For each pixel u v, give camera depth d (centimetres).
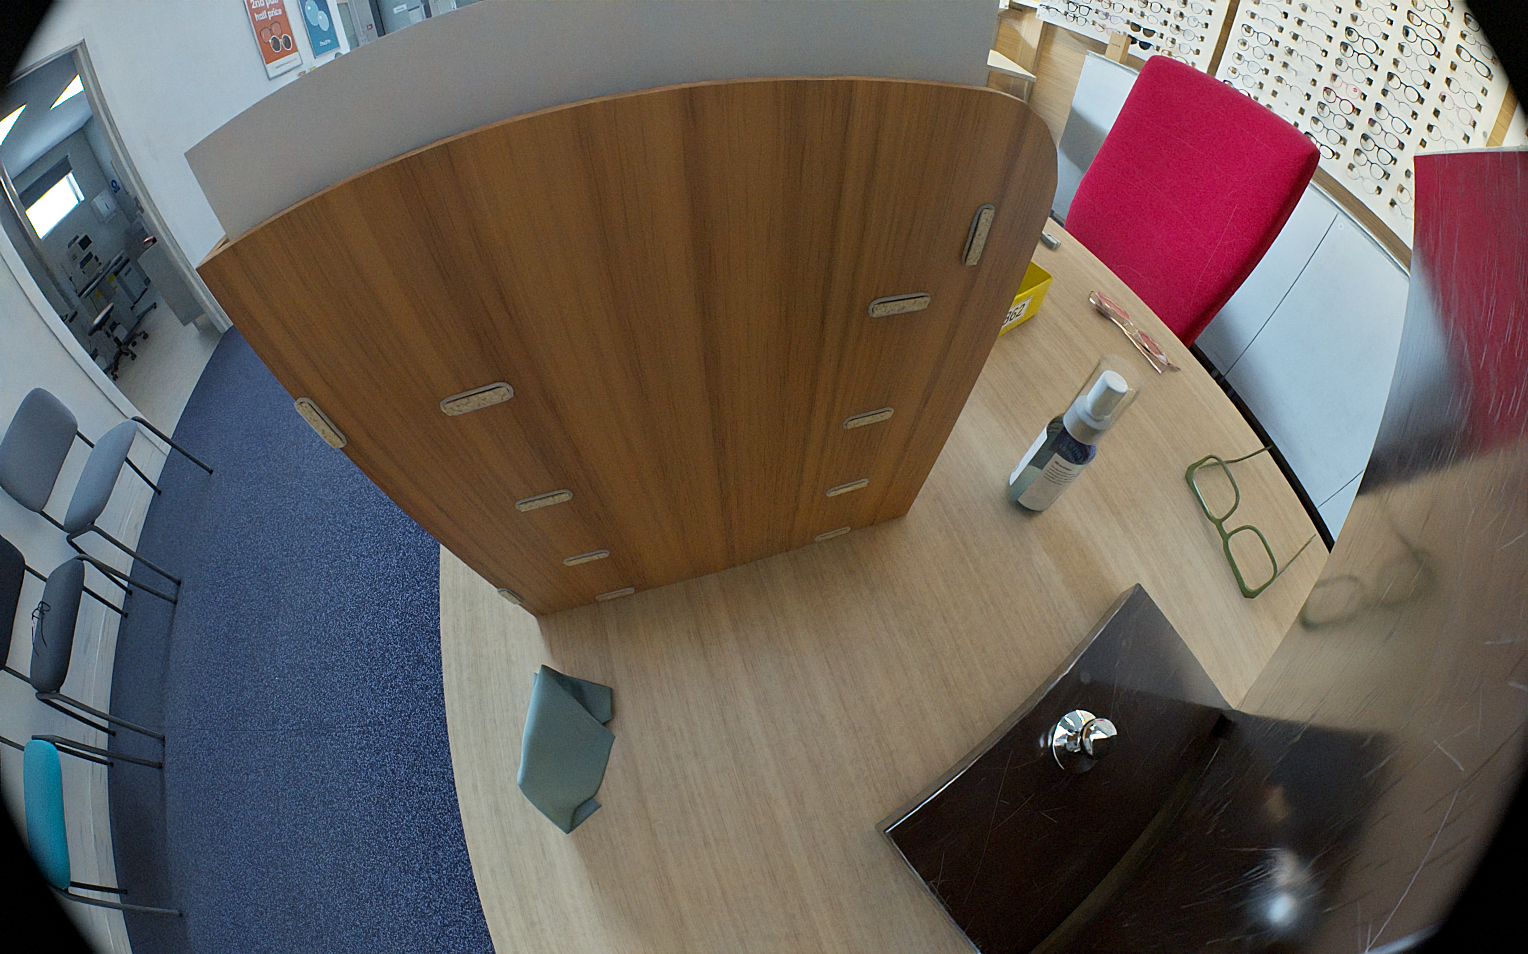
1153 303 73.3
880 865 19.4
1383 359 60.4
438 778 73.9
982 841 18.1
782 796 21.9
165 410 136.6
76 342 60.5
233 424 129.7
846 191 11.6
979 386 39.0
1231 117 46.2
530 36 7.0
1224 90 45.8
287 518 107.2
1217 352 124.9
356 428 12.1
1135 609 25.0
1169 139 60.8
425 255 9.2
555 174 9.0
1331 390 81.5
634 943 16.5
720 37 8.3
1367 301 61.9
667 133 9.1
